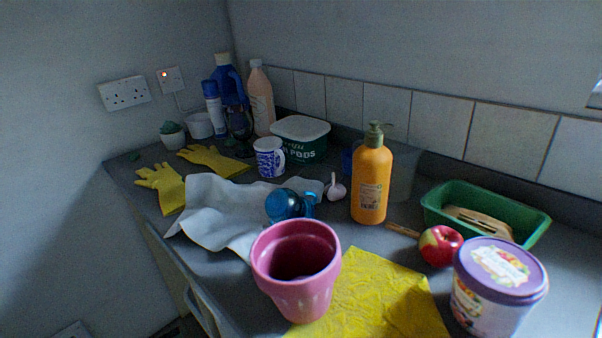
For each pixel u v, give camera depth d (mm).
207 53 1212
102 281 1224
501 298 391
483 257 442
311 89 1031
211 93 1071
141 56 1058
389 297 524
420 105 766
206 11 1156
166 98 1161
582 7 499
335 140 1038
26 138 920
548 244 594
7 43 829
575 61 531
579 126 556
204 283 583
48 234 1042
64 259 1102
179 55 1142
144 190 890
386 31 762
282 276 544
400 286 541
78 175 1046
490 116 658
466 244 466
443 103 721
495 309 408
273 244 528
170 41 1105
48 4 858
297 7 942
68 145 998
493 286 400
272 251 525
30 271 1042
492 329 433
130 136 1118
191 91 1218
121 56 1018
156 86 1123
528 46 570
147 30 1044
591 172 570
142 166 1022
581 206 598
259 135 1142
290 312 469
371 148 606
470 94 678
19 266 1015
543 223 560
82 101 985
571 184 601
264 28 1094
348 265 590
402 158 865
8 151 902
